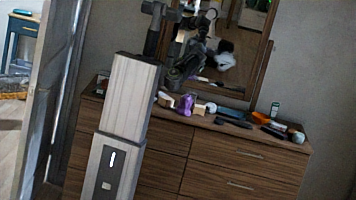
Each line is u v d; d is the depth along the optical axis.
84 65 3.924
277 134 3.502
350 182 3.992
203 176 3.532
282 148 3.447
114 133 3.029
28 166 3.389
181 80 3.087
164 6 2.993
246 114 3.739
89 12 3.818
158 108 3.514
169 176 3.550
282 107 3.892
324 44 3.761
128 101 2.969
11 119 5.090
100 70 3.740
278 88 3.860
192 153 3.499
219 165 3.505
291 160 3.461
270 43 3.704
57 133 4.061
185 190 3.565
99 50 3.889
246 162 3.487
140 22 3.818
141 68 2.913
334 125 3.896
